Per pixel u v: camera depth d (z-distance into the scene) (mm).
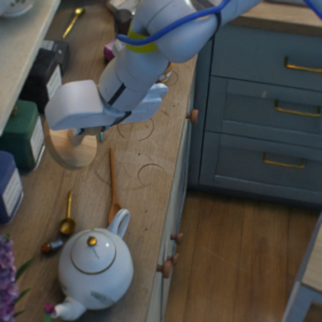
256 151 2088
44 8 1106
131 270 1073
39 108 1383
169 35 754
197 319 2047
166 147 1342
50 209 1233
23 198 1249
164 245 1508
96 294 1026
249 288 2122
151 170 1301
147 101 958
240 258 2197
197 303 2083
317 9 953
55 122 900
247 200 2359
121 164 1310
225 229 2274
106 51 1471
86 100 894
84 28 1594
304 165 2042
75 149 1030
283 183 2190
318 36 1644
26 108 1240
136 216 1226
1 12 1032
